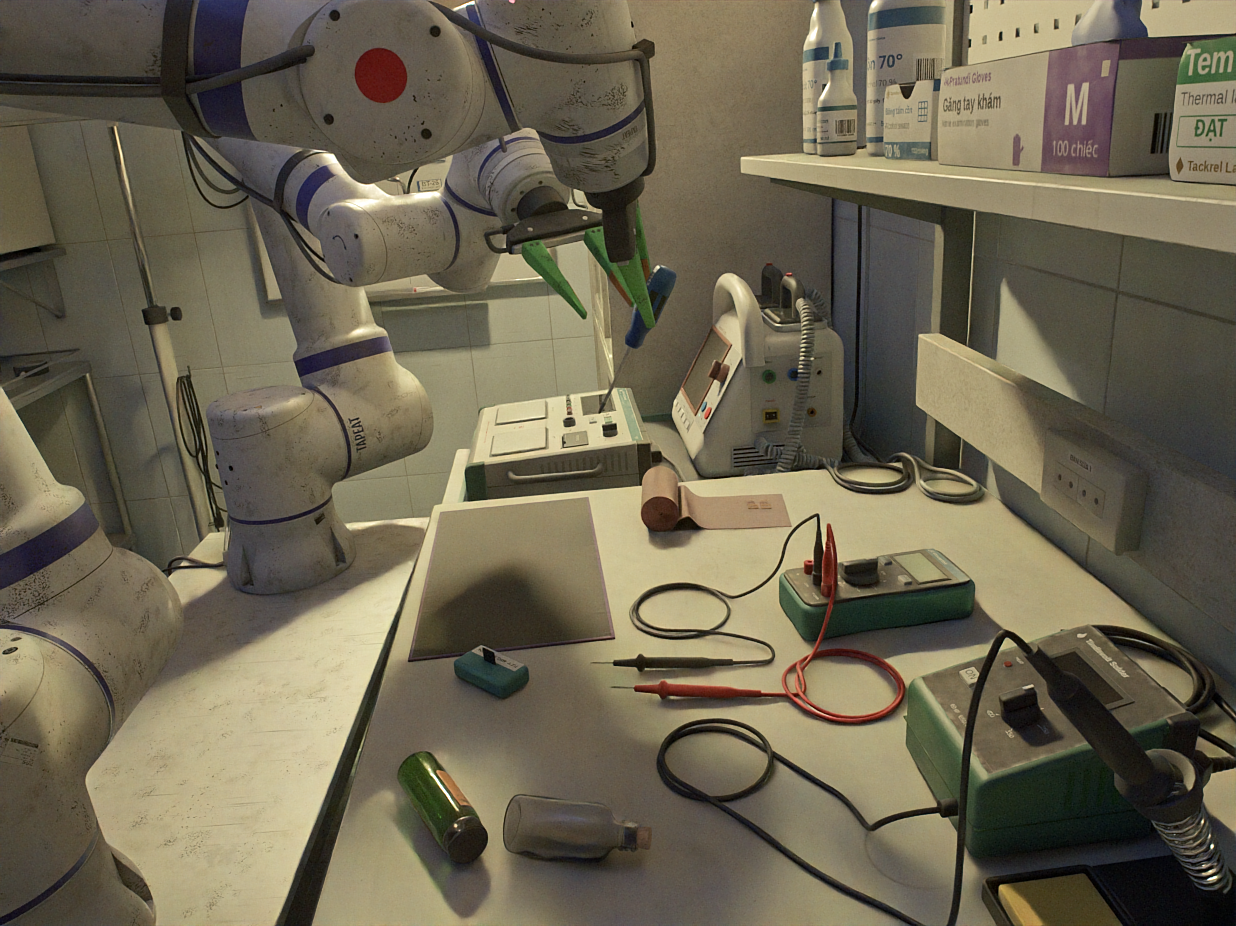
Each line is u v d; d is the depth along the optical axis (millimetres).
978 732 605
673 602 954
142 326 2612
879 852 607
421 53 507
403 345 2696
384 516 2869
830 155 961
